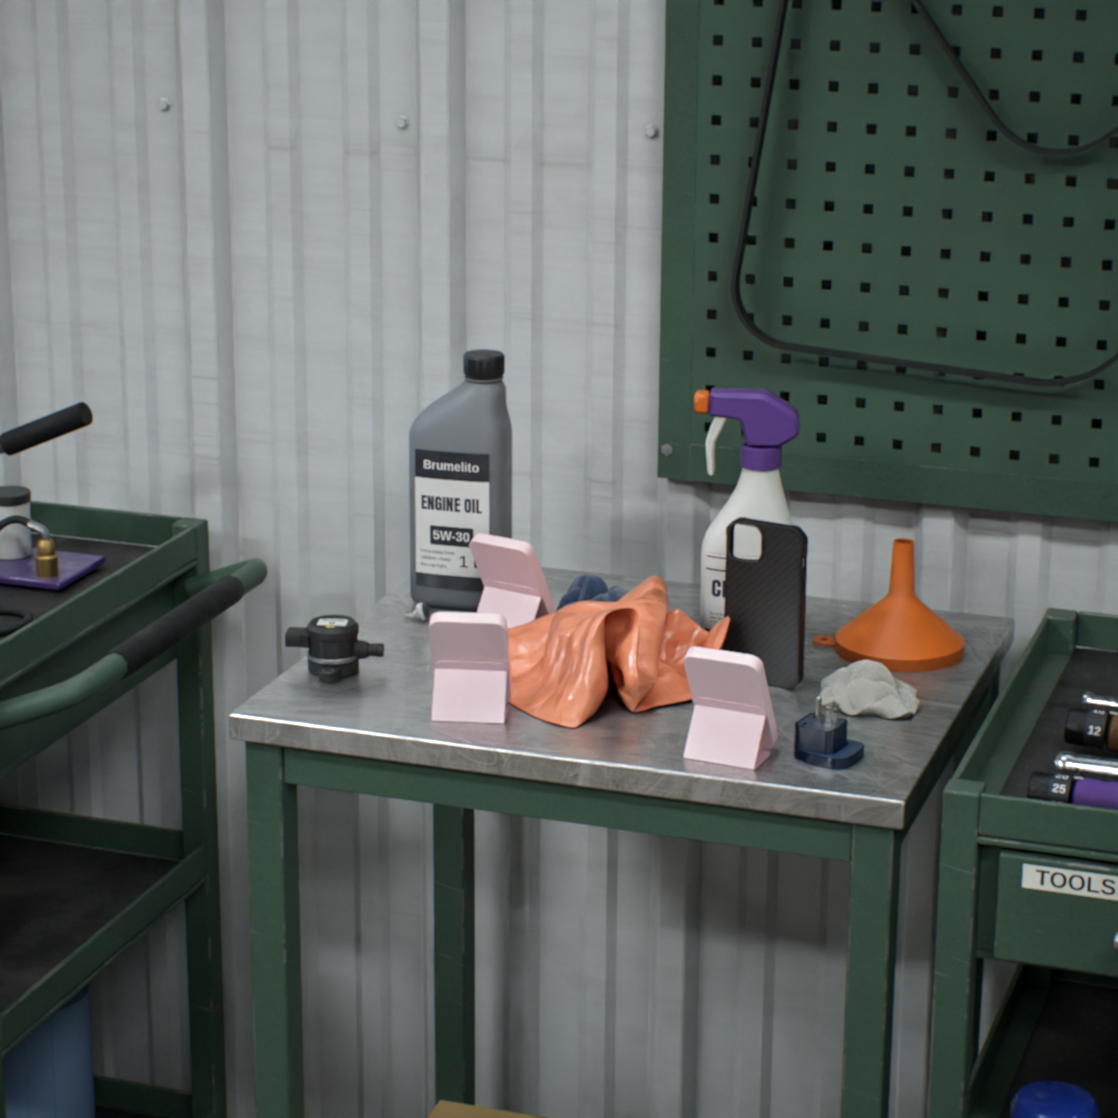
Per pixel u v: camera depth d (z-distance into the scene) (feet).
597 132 9.062
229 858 10.250
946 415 8.821
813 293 8.853
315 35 9.314
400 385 9.568
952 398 8.799
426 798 7.911
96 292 9.855
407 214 9.384
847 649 8.448
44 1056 9.839
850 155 8.690
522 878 9.921
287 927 8.190
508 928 10.002
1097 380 8.773
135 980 10.622
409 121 9.289
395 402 9.592
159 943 10.511
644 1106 10.042
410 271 9.438
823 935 9.605
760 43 8.828
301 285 9.580
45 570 9.276
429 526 8.823
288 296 9.589
